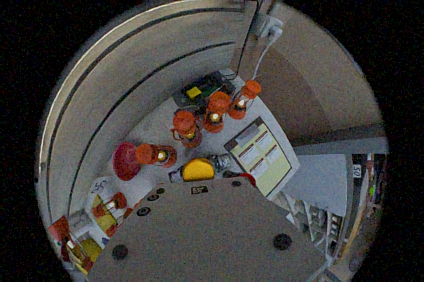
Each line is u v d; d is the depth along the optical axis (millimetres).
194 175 96
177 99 215
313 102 252
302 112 342
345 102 110
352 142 122
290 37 102
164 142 256
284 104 409
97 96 79
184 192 65
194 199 56
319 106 236
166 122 254
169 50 106
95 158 177
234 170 276
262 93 482
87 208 231
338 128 199
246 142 267
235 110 237
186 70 187
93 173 201
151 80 151
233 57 231
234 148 268
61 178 71
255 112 272
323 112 234
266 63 297
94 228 238
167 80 183
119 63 65
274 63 266
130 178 210
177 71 174
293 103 355
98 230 241
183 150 262
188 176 96
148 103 209
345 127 162
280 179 286
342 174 271
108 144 196
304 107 313
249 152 271
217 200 54
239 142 266
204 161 96
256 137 272
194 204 51
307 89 236
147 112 236
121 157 229
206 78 226
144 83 145
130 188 253
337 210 354
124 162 238
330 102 175
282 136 284
